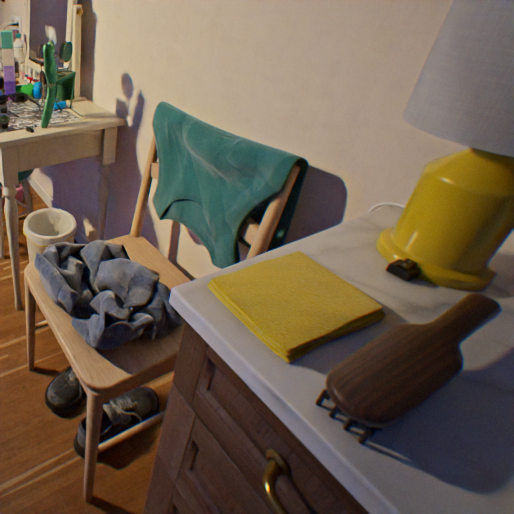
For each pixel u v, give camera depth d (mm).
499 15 339
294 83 730
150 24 1071
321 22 664
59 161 1274
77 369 784
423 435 307
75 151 1283
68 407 1132
